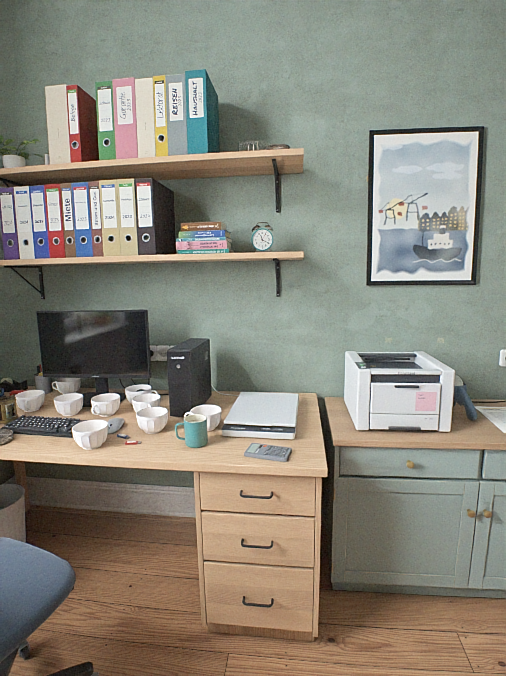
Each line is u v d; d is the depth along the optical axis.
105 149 1.596
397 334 1.853
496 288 1.765
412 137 1.695
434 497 1.443
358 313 1.860
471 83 1.643
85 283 2.004
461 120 1.672
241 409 1.567
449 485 1.422
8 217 1.692
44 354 1.822
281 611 1.315
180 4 1.734
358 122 1.726
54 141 1.616
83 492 2.187
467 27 1.609
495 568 1.458
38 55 1.848
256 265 1.883
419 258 1.773
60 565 1.101
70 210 1.656
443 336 1.828
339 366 1.911
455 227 1.732
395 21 1.640
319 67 1.708
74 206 1.650
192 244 1.678
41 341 1.813
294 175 1.796
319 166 1.776
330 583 1.639
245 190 1.833
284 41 1.708
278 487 1.241
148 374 1.793
